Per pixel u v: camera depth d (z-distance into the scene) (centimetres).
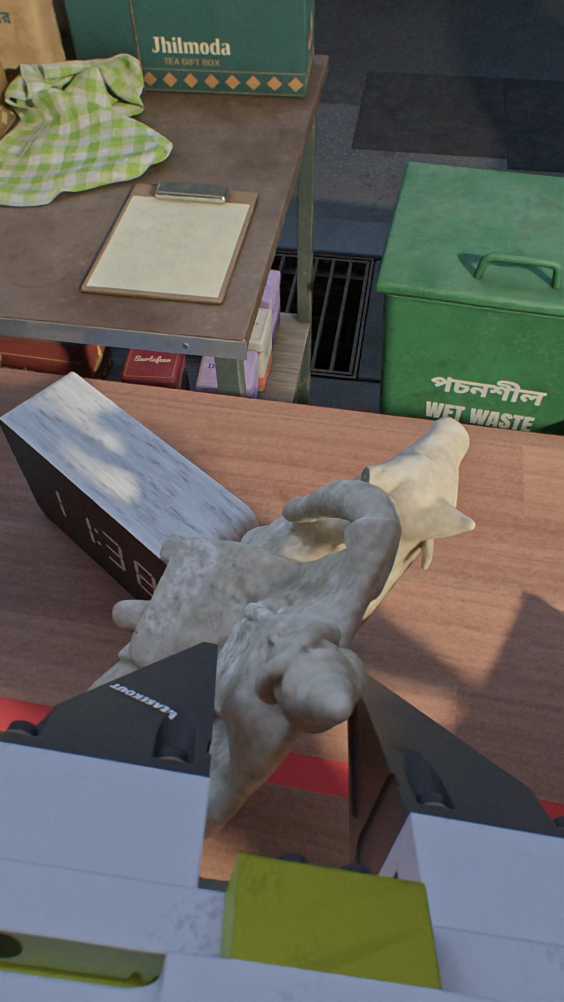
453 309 96.8
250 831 34.2
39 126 79.0
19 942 9.9
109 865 10.9
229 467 47.4
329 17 279.6
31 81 76.6
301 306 116.7
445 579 42.1
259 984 8.9
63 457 36.5
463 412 112.6
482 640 39.7
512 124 226.6
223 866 33.3
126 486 35.3
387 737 16.0
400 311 99.2
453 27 271.5
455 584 41.9
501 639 39.7
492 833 13.0
